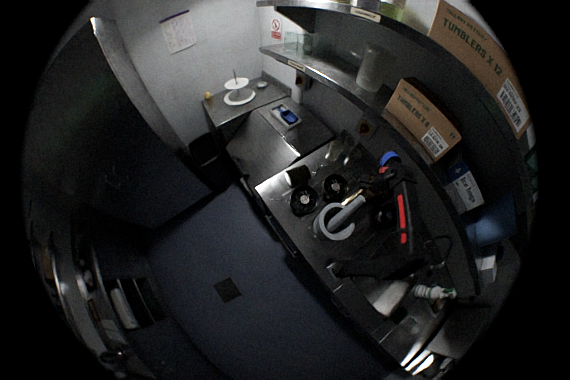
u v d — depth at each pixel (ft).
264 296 3.924
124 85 1.186
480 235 0.478
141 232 4.621
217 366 2.159
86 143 1.063
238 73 3.647
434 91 0.948
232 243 4.727
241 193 5.546
